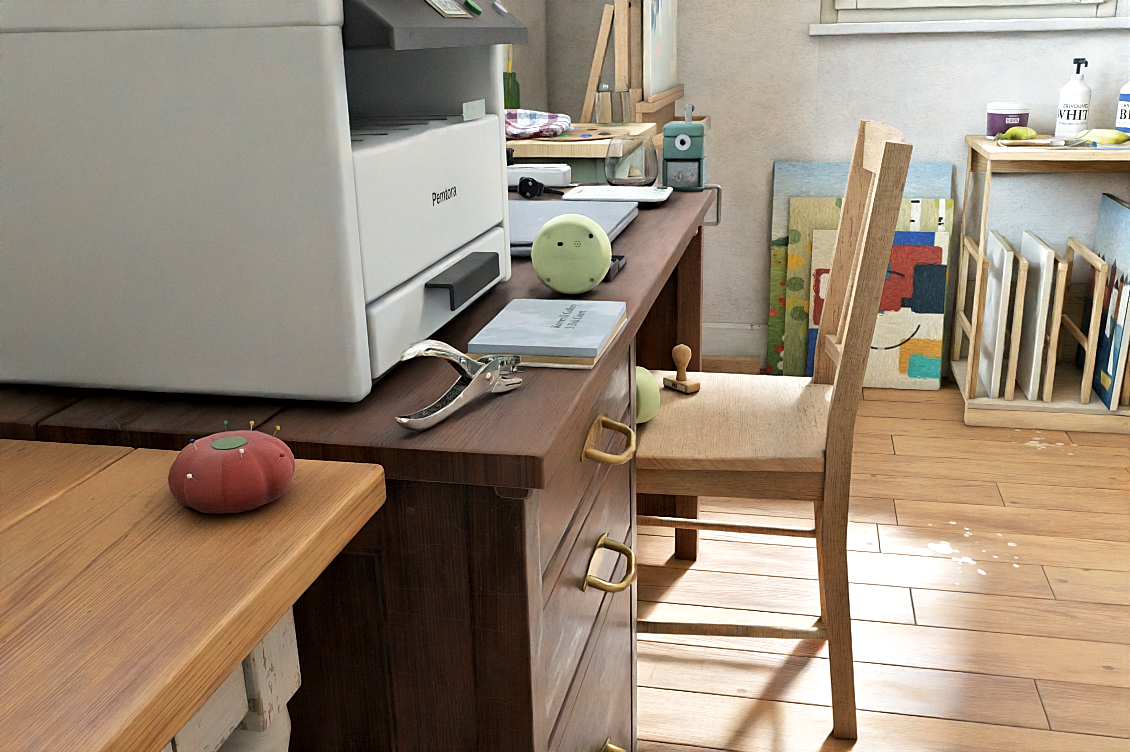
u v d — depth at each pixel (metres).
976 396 2.843
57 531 0.612
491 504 0.752
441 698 0.822
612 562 1.141
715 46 3.077
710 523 1.894
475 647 0.794
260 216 0.759
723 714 1.652
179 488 0.620
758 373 3.218
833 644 1.541
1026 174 3.008
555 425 0.761
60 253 0.804
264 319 0.784
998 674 1.738
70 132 0.770
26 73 0.763
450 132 0.960
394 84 1.118
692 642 1.848
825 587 1.515
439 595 0.793
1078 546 2.157
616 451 1.127
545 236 1.119
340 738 0.866
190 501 0.616
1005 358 3.161
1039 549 2.148
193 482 0.612
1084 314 3.025
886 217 1.342
